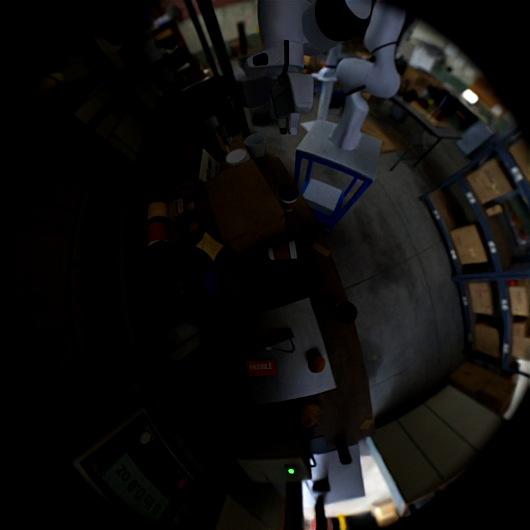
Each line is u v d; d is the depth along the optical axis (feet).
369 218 4.009
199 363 1.502
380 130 4.264
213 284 1.570
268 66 0.406
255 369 1.146
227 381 1.408
